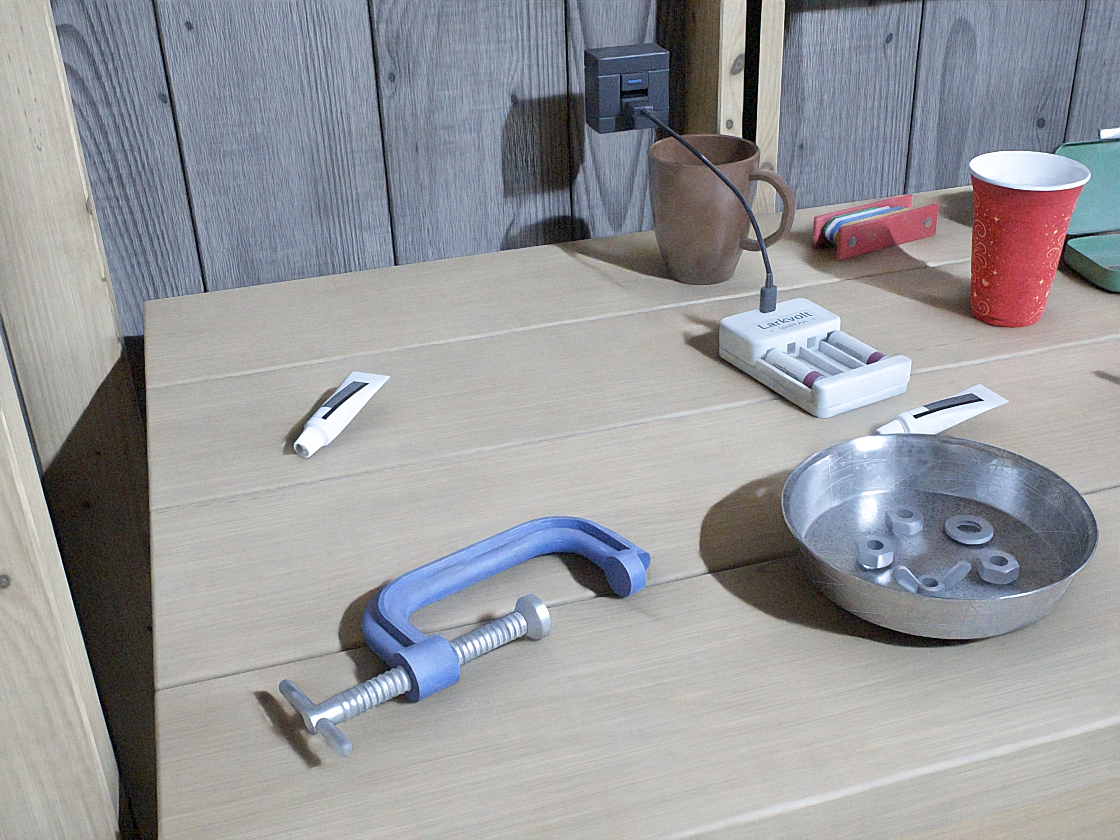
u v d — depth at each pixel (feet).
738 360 2.797
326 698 1.890
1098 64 4.126
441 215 3.699
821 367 2.734
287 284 3.335
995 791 1.784
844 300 3.121
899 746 1.761
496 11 3.479
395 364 2.888
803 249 3.432
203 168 3.439
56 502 3.333
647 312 3.097
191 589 2.145
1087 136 4.242
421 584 2.047
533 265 3.395
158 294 3.559
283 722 1.847
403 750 1.787
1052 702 1.829
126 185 3.400
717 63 3.475
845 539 2.142
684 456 2.481
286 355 2.950
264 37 3.332
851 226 3.321
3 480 1.504
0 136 2.889
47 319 3.109
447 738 1.806
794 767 1.733
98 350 3.181
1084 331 2.919
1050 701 1.831
